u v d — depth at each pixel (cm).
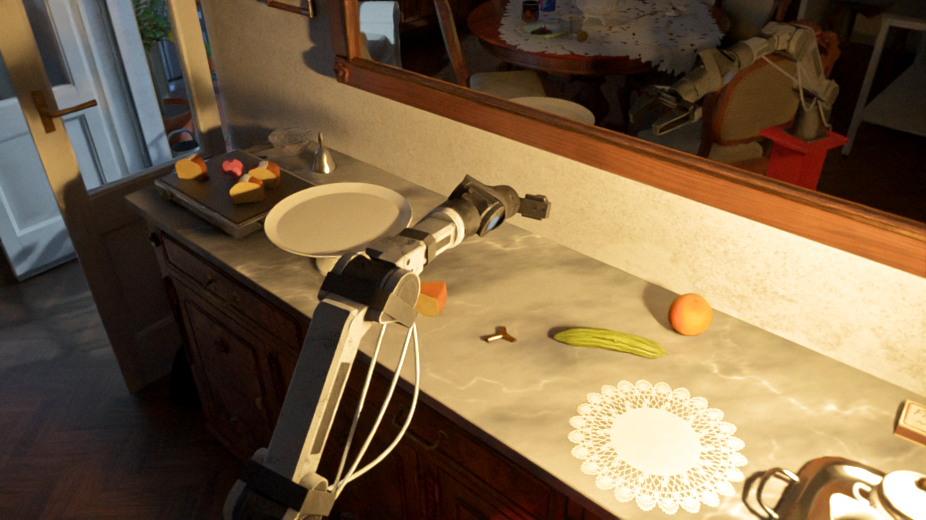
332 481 169.8
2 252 327.0
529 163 150.5
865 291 113.4
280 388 166.0
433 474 133.7
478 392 116.2
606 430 108.7
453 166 167.2
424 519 145.0
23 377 255.7
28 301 294.5
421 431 128.7
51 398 246.5
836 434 107.3
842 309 117.3
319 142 182.1
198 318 184.3
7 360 263.6
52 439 230.6
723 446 105.8
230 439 213.2
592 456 104.5
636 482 100.6
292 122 206.1
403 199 149.1
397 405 130.7
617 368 120.5
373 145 184.7
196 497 210.6
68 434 232.3
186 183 170.6
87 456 224.4
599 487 99.9
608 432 108.4
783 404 112.7
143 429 233.7
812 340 123.5
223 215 157.3
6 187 287.5
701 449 105.3
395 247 85.8
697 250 131.5
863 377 117.5
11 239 295.5
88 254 213.7
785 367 119.9
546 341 126.7
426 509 139.8
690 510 96.4
